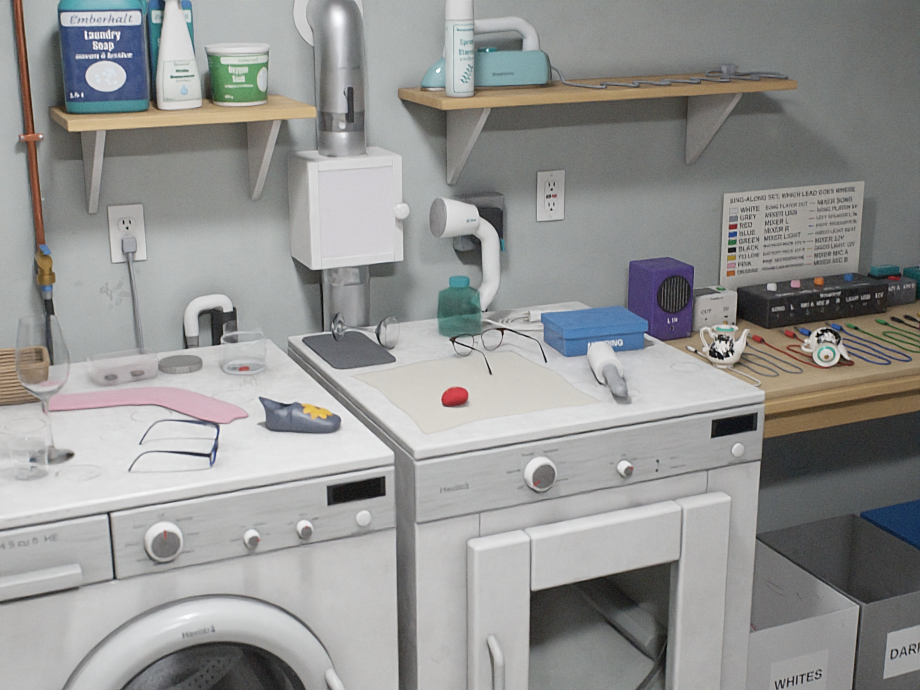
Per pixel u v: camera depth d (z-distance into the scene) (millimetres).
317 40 2690
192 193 2740
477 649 2270
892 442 3725
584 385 2463
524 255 3094
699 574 2426
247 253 2821
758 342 3072
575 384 2469
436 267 3010
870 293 3272
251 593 2113
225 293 2825
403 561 2280
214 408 2323
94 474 2064
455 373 2533
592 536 2305
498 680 2249
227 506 2053
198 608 2050
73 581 1956
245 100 2559
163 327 2789
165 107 2501
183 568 2057
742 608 2547
